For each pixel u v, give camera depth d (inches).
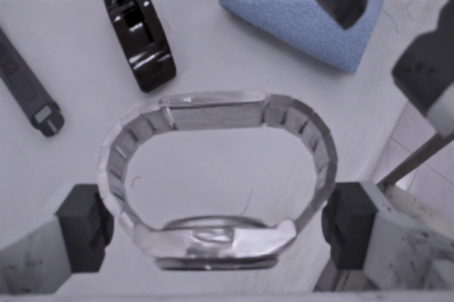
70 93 11.25
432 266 2.55
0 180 10.16
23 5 12.78
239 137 10.57
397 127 47.74
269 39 11.94
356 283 32.11
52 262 3.21
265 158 10.29
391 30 11.98
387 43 11.77
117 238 9.49
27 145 10.59
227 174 10.12
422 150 29.09
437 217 34.27
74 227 3.25
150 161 10.31
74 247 3.35
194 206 9.76
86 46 11.99
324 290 39.99
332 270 40.81
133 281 9.04
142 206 9.79
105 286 9.01
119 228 9.59
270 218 9.61
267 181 10.03
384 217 3.14
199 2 12.64
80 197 3.45
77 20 12.45
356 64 10.06
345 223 3.29
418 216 34.35
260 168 10.18
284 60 11.60
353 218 3.26
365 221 3.27
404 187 44.46
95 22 12.41
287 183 9.98
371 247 3.35
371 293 1.98
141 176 10.14
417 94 2.19
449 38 2.01
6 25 12.45
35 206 9.87
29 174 10.23
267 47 11.81
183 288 8.93
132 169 10.23
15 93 10.19
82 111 10.99
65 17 12.51
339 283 32.79
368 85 11.19
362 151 10.29
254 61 11.57
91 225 3.31
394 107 10.86
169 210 9.73
